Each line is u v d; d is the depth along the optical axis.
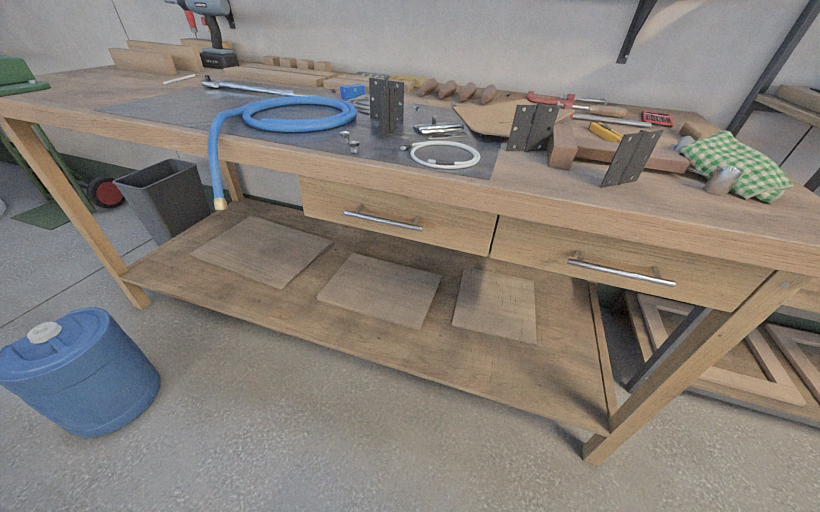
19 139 0.938
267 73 1.068
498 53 1.078
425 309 1.196
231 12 1.269
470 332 1.144
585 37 0.985
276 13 1.221
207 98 0.869
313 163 0.614
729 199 0.533
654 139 0.521
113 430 1.008
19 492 0.890
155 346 1.270
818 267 0.450
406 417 1.098
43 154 0.994
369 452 1.009
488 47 1.077
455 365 1.038
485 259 1.476
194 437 1.019
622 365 1.300
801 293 0.858
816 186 0.676
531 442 1.054
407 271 1.359
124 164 2.037
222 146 0.659
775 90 0.924
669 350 1.035
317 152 0.610
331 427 1.062
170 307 1.427
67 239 1.768
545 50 1.034
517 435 1.069
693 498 0.952
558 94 1.094
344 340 1.093
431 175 0.554
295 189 1.715
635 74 1.000
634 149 0.518
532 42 1.032
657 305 1.352
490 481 0.962
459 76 1.155
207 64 1.202
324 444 1.021
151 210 1.481
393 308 1.193
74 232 1.820
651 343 1.218
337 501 0.907
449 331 1.144
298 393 1.147
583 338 1.146
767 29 0.860
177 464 0.960
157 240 1.638
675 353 0.702
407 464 0.987
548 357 1.077
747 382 1.083
